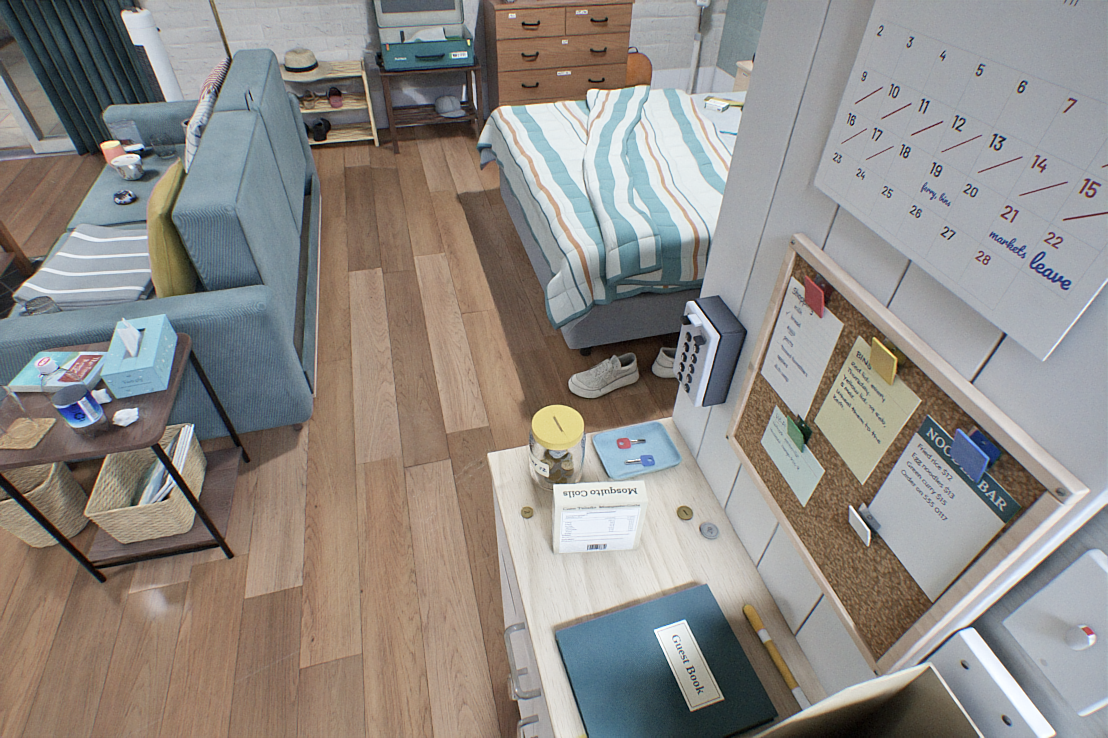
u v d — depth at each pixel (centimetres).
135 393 150.2
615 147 254.2
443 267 294.8
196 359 173.1
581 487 80.2
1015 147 39.4
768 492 76.5
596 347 251.7
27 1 323.3
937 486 50.0
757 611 80.7
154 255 174.7
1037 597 45.7
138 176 263.8
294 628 163.7
